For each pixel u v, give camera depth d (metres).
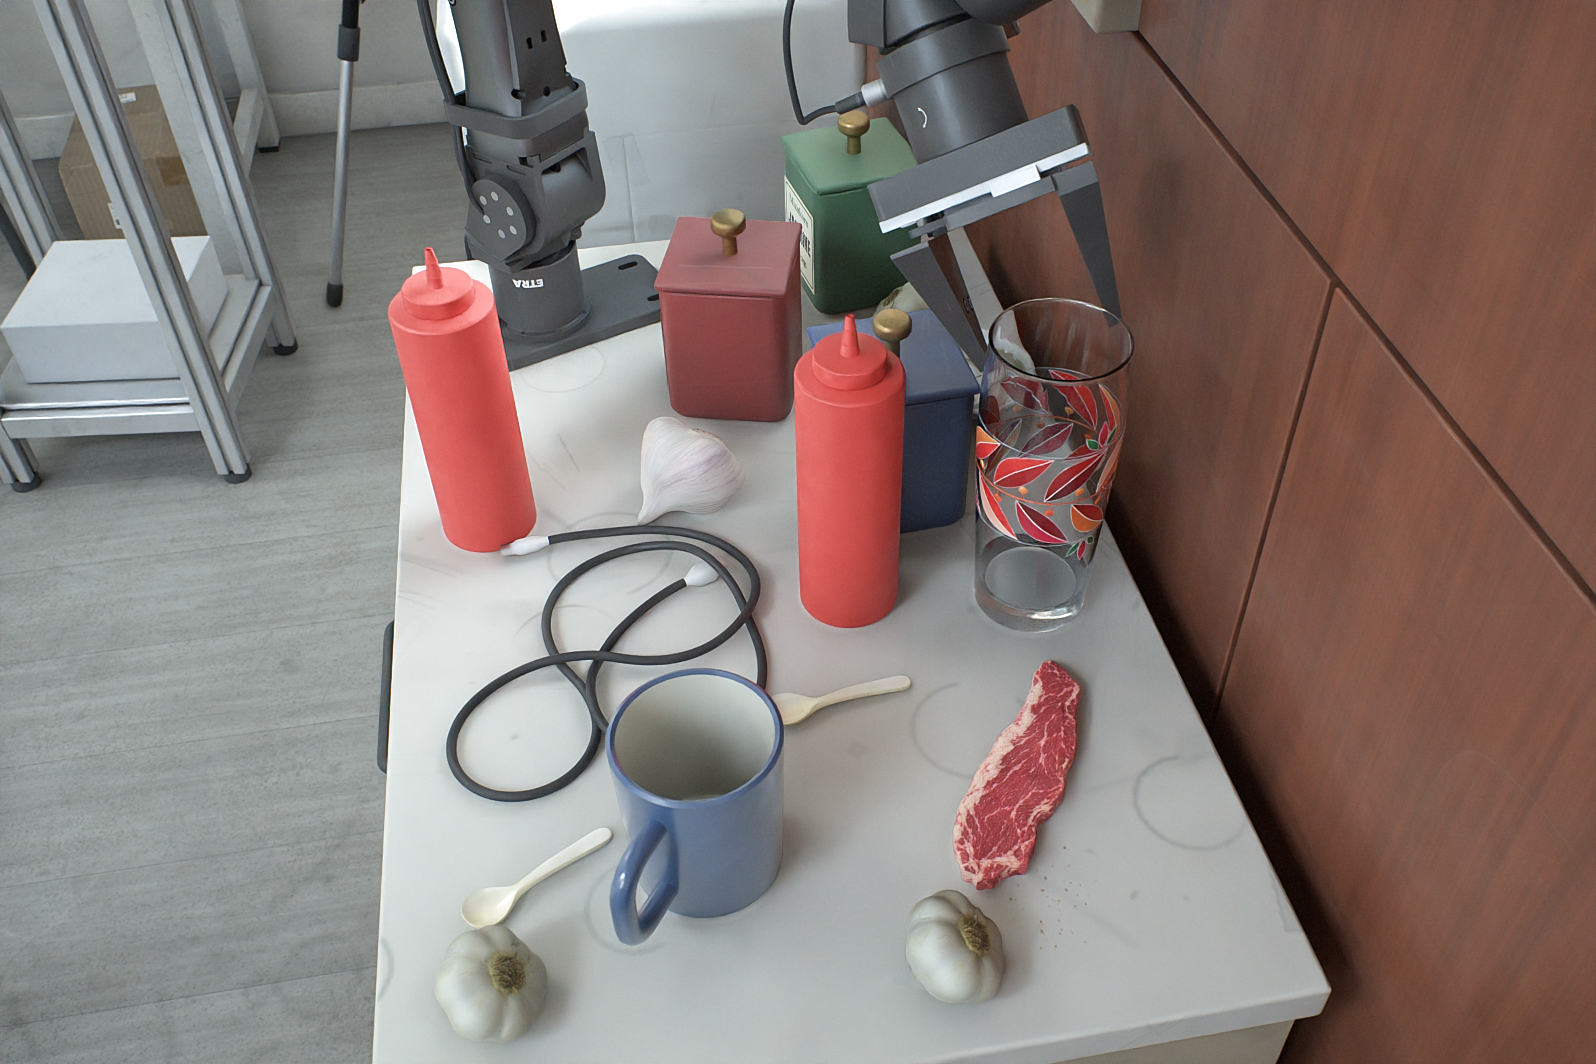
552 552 0.843
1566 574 0.479
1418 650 0.577
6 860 1.662
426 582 0.826
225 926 1.595
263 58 2.841
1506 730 0.524
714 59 1.106
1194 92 0.720
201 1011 1.520
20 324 2.021
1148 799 0.708
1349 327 0.598
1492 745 0.534
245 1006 1.524
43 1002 1.530
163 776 1.748
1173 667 0.772
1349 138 0.579
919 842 0.691
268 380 2.334
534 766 0.728
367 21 2.829
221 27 2.711
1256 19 0.645
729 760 0.687
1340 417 0.616
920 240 1.002
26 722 1.813
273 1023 1.509
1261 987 0.634
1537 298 0.475
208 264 2.178
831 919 0.661
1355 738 0.640
